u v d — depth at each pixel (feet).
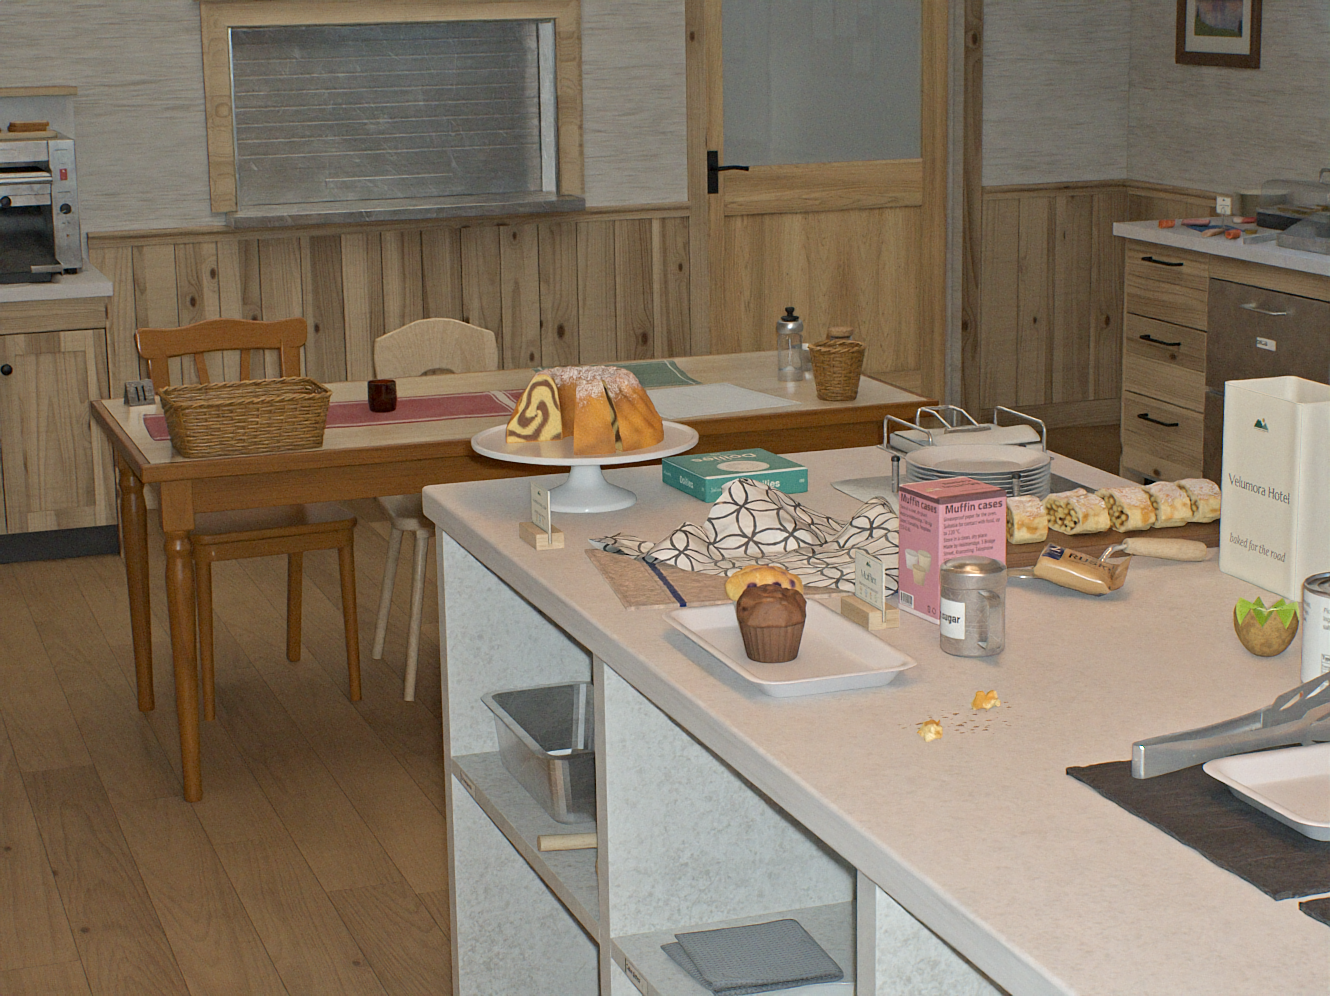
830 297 29.233
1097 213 29.707
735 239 28.678
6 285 23.591
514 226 27.276
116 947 14.666
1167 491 9.736
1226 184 27.763
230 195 26.150
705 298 28.211
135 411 18.436
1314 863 6.250
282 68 26.637
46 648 21.156
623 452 10.302
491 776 10.942
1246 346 23.656
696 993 8.610
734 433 17.835
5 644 21.304
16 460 23.842
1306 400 9.170
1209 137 28.007
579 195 27.512
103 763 18.067
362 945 14.632
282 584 23.206
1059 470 11.148
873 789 6.925
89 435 24.058
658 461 17.891
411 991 13.965
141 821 16.825
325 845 16.305
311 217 25.980
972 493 8.560
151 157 25.845
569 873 9.763
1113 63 29.435
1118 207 29.787
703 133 27.806
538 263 27.488
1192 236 24.209
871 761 7.166
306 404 16.778
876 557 9.242
